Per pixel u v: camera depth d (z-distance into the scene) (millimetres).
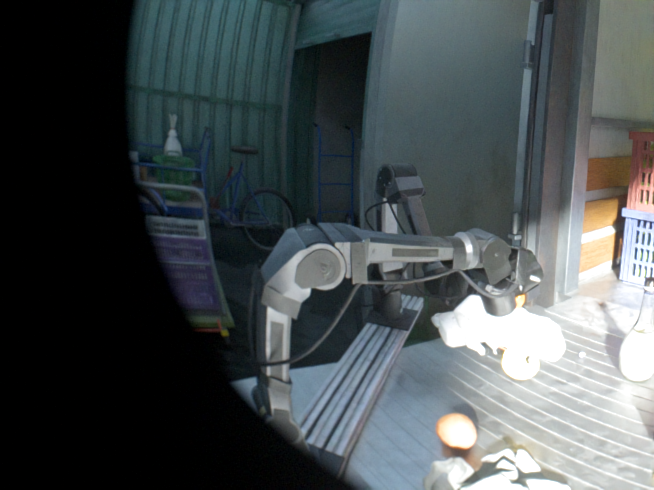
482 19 2595
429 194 2274
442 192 2353
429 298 2218
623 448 557
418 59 2213
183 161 1971
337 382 561
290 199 3212
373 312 913
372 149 2095
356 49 4052
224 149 2762
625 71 1753
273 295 324
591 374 849
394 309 912
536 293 696
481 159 2613
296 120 3504
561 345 607
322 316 1977
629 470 487
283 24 3323
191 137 2436
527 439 569
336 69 3856
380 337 815
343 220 3869
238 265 2144
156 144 2059
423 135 2249
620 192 1746
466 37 2495
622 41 1729
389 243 465
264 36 3147
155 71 2064
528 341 603
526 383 782
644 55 1890
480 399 687
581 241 1451
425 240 517
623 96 1744
